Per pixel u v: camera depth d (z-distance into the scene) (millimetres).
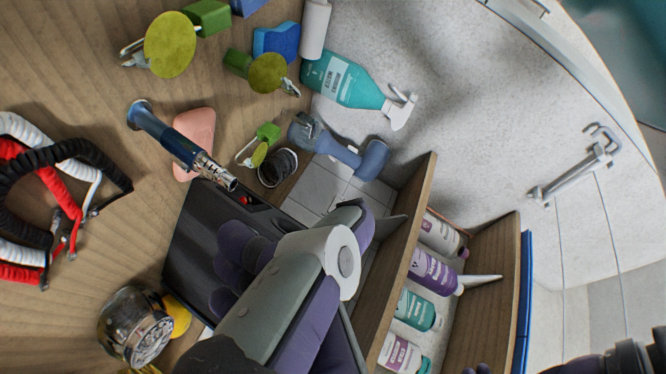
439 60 412
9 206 89
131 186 197
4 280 90
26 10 62
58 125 112
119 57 131
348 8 421
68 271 155
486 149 493
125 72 151
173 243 323
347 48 492
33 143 92
